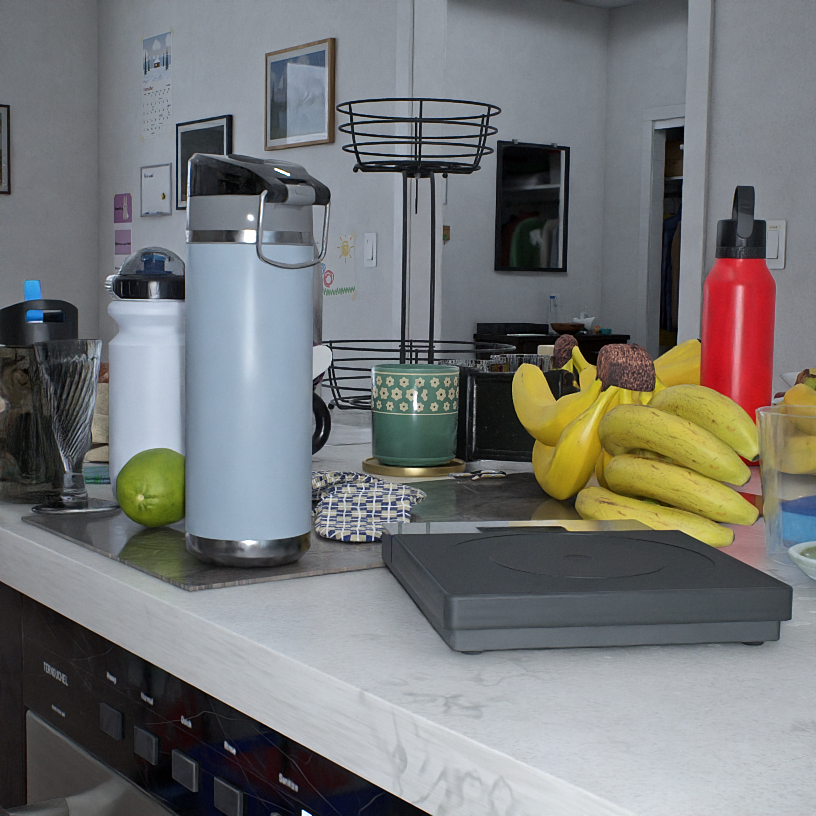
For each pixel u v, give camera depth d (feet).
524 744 1.816
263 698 2.284
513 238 26.393
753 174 11.029
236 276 2.732
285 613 2.501
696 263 11.495
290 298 2.774
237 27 17.748
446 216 25.485
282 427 2.788
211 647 2.429
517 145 26.217
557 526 3.001
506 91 26.056
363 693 2.037
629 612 2.252
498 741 1.826
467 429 4.524
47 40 20.878
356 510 3.320
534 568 2.415
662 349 29.035
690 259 11.547
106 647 3.040
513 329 25.446
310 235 2.825
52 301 3.585
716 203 11.354
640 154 26.826
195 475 2.815
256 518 2.783
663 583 2.322
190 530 2.844
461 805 1.853
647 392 3.502
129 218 20.640
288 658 2.213
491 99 25.866
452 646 2.227
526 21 26.195
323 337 16.359
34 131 20.878
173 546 3.045
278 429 2.783
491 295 26.254
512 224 26.350
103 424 4.459
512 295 26.553
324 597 2.632
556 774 1.707
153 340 3.629
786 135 10.750
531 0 26.223
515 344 25.078
